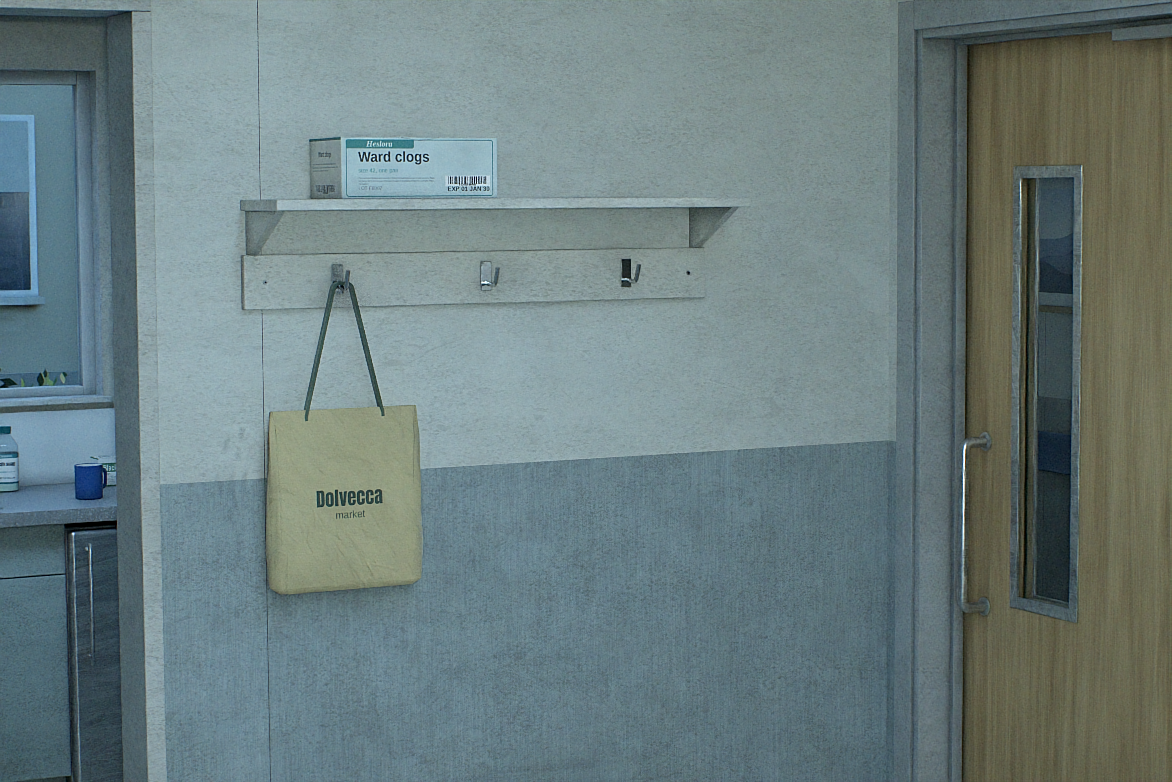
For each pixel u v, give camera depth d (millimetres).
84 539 6674
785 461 4945
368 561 4462
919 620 4978
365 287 4477
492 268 4592
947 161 4926
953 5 4762
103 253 7264
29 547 6645
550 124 4647
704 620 4885
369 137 4284
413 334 4549
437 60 4531
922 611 4979
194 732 4409
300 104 4414
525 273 4624
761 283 4888
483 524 4644
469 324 4600
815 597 5002
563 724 4755
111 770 6757
